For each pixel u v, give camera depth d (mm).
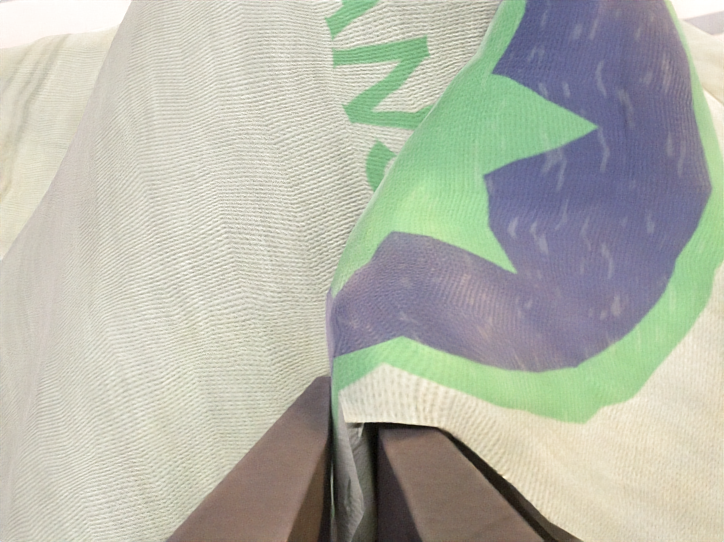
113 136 165
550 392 123
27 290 199
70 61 277
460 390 112
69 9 296
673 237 139
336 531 122
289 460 104
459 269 133
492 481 165
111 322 159
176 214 158
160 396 156
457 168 142
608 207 139
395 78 155
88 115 178
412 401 109
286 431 110
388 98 155
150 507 155
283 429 111
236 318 158
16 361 201
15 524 162
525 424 117
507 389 118
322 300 161
